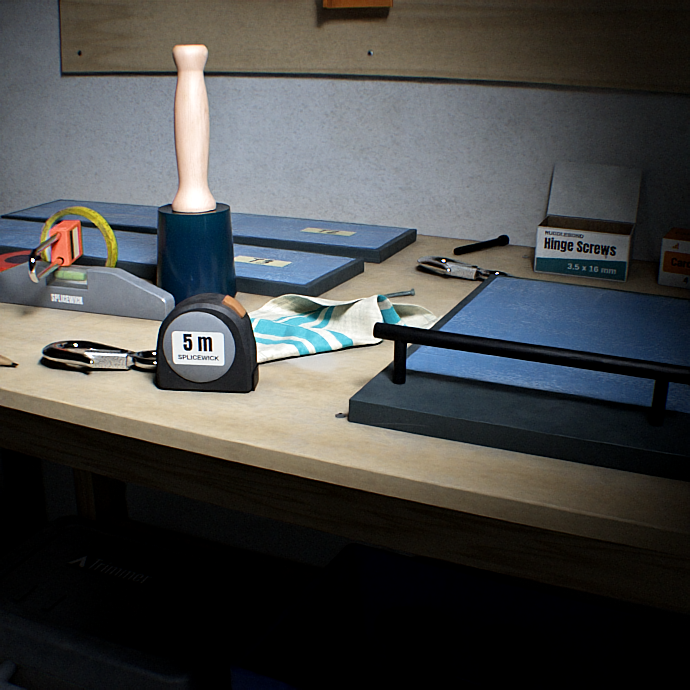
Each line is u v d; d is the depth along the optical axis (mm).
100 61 1403
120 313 903
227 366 707
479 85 1186
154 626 1146
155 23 1342
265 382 740
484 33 1147
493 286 952
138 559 1300
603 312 870
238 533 1587
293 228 1225
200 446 651
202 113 886
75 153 1495
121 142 1450
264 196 1370
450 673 1218
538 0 1105
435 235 1276
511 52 1140
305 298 905
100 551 1317
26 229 1224
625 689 944
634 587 597
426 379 699
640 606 1307
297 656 1121
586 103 1135
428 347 768
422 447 628
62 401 698
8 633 1136
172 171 1425
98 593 1215
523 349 639
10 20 1474
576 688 1136
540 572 624
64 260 912
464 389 680
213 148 1382
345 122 1281
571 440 602
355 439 640
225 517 1589
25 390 717
